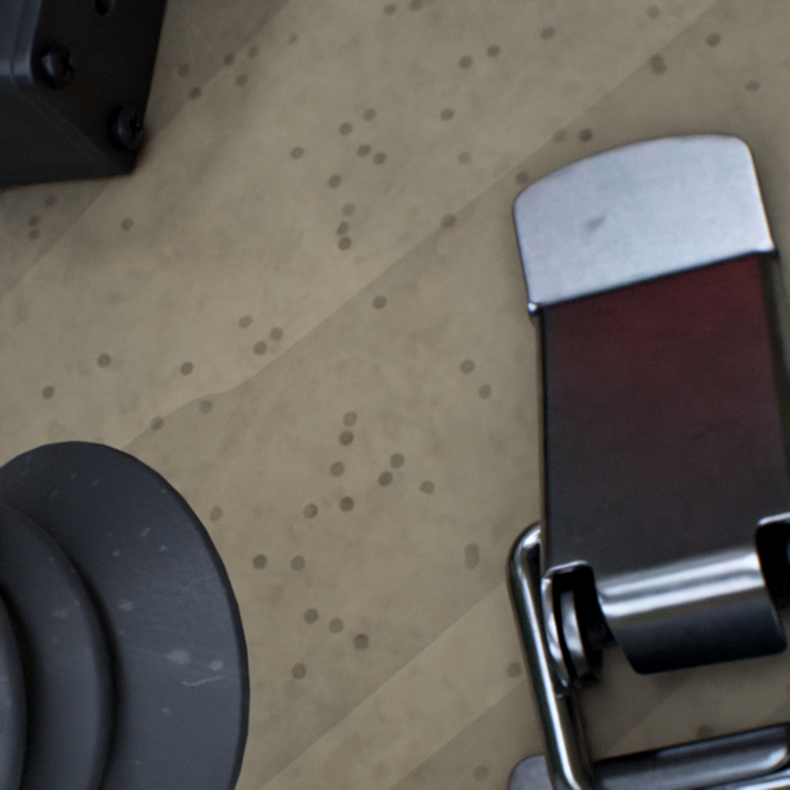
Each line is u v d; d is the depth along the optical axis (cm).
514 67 18.7
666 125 17.8
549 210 17.6
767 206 17.1
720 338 16.4
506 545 17.3
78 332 19.9
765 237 16.8
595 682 16.0
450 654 17.2
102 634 10.1
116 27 19.8
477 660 17.1
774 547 16.0
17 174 20.4
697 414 16.0
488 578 17.2
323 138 19.4
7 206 20.8
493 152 18.5
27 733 10.0
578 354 17.0
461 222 18.4
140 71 20.3
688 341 16.5
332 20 19.8
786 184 17.1
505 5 18.9
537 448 17.4
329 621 17.8
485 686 17.0
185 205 19.8
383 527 17.8
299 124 19.5
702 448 15.8
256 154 19.7
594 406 16.6
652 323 16.8
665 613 15.3
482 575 17.3
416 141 18.9
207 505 18.7
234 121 19.9
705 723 16.0
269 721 17.7
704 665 15.6
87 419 19.6
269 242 19.3
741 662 16.0
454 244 18.4
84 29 19.3
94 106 19.5
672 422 16.1
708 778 15.0
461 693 17.0
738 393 16.0
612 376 16.7
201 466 18.8
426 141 18.9
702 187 17.1
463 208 18.5
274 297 19.1
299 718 17.6
